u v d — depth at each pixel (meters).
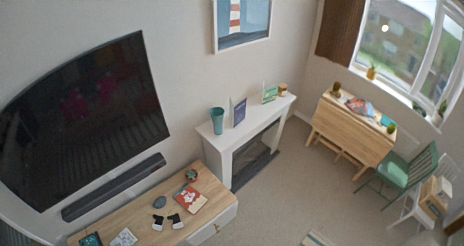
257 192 1.538
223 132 1.089
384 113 1.327
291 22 1.243
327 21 1.345
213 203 0.992
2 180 0.218
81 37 0.426
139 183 1.005
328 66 1.664
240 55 1.060
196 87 0.956
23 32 0.225
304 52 1.678
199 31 0.775
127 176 0.826
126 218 0.860
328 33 1.426
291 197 1.480
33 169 0.376
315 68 1.805
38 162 0.395
